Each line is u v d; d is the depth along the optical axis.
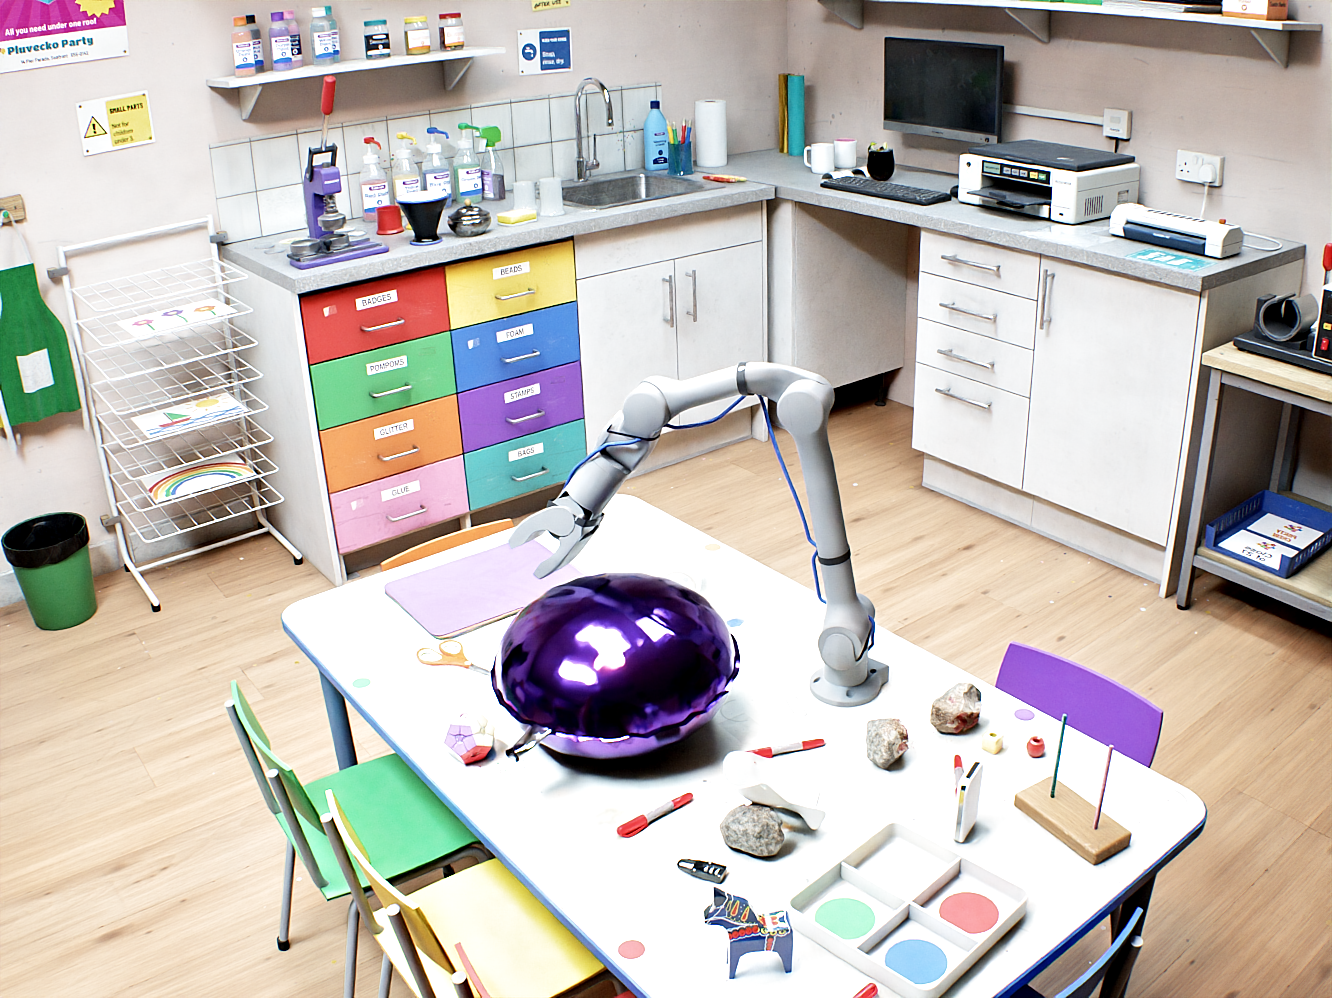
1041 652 1.883
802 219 3.978
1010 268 3.293
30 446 3.253
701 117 4.199
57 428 3.289
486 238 3.300
